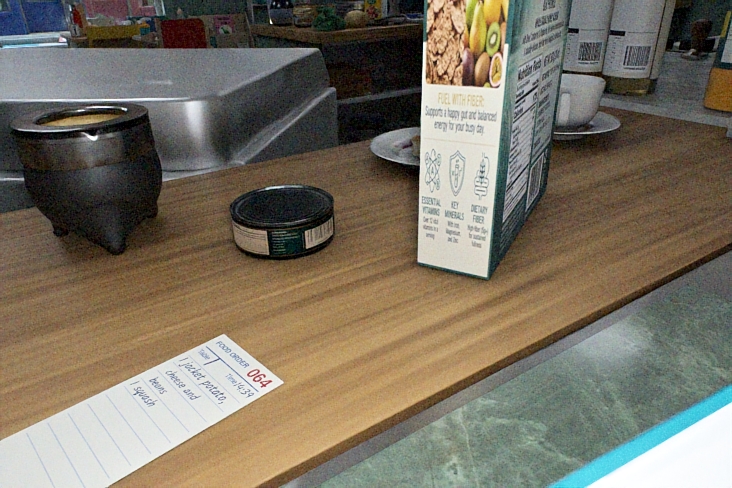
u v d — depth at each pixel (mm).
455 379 290
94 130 392
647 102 890
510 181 382
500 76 321
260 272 403
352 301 363
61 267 419
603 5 925
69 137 387
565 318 339
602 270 393
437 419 264
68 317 355
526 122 391
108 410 275
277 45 2392
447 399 277
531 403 269
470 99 335
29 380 299
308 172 612
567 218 478
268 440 255
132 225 441
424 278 389
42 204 413
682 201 506
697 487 108
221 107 683
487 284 379
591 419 259
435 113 350
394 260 415
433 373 295
